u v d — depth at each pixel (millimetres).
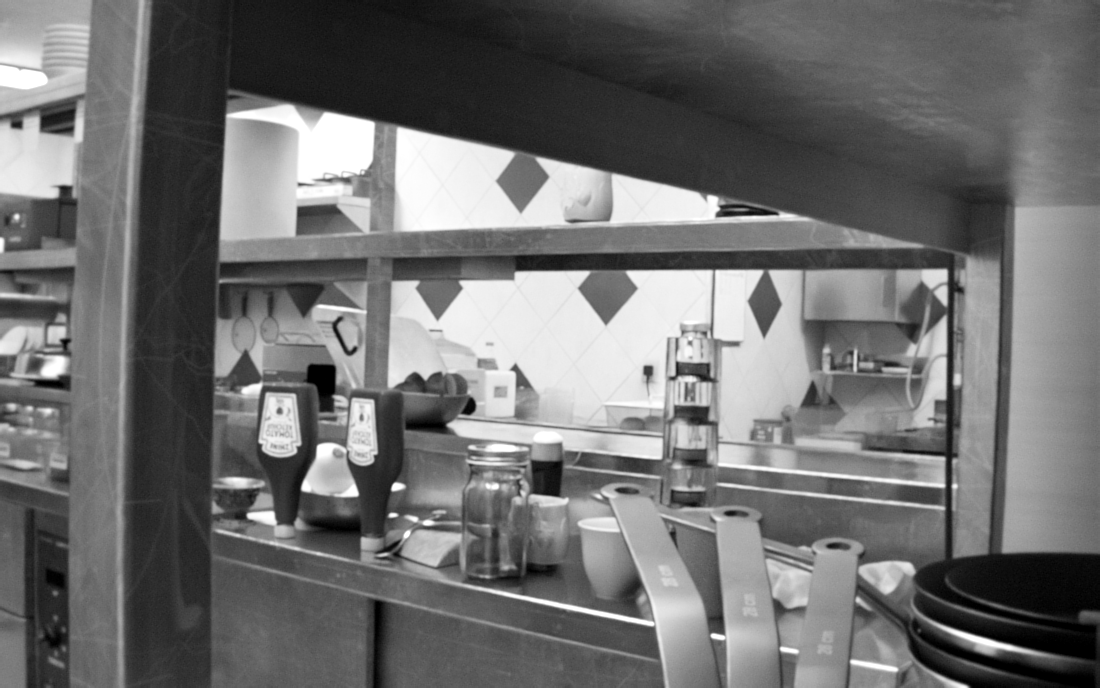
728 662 524
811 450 1824
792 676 1100
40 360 2813
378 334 1930
